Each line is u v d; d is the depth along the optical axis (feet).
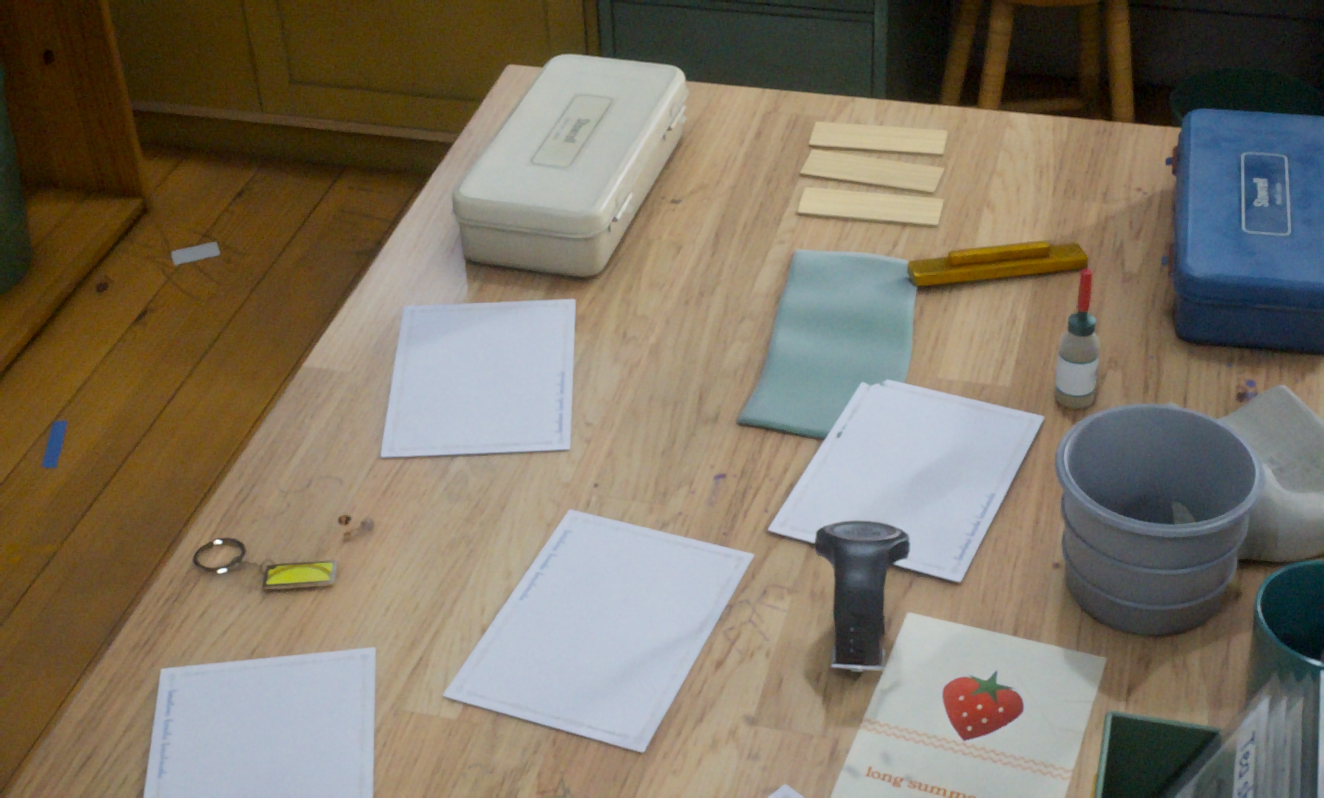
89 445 8.842
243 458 4.078
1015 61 11.099
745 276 4.524
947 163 4.873
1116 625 3.576
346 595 3.743
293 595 3.749
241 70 10.347
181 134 10.820
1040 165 4.848
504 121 4.765
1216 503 3.649
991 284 4.460
